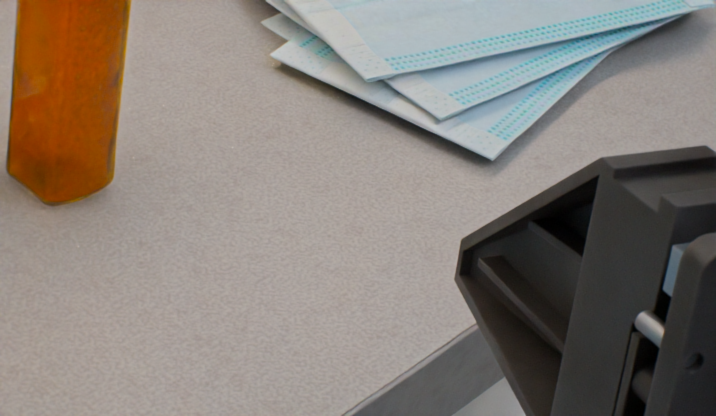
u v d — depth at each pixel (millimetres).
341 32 703
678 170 354
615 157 351
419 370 584
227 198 638
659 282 338
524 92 715
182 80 693
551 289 409
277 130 677
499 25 733
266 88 698
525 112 704
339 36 702
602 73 748
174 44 712
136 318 580
